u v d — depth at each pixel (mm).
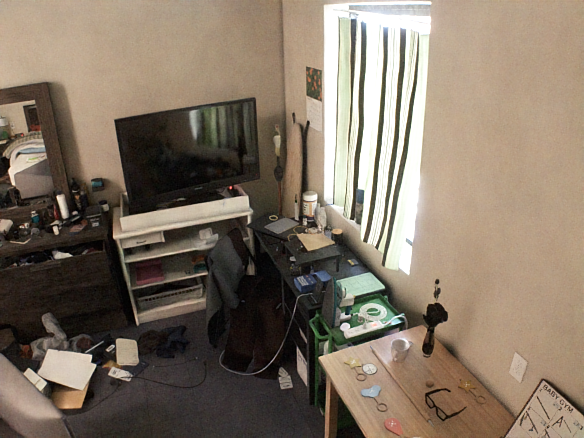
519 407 1667
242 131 3387
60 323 3186
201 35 3280
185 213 3242
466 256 1873
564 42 1224
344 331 2184
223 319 3284
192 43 3281
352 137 2725
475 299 1857
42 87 2949
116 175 3470
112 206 3555
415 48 1982
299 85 3358
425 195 2089
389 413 1752
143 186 3125
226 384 2871
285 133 3847
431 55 1849
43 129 3077
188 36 3250
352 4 2627
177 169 3217
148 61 3219
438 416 1715
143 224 3158
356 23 2578
